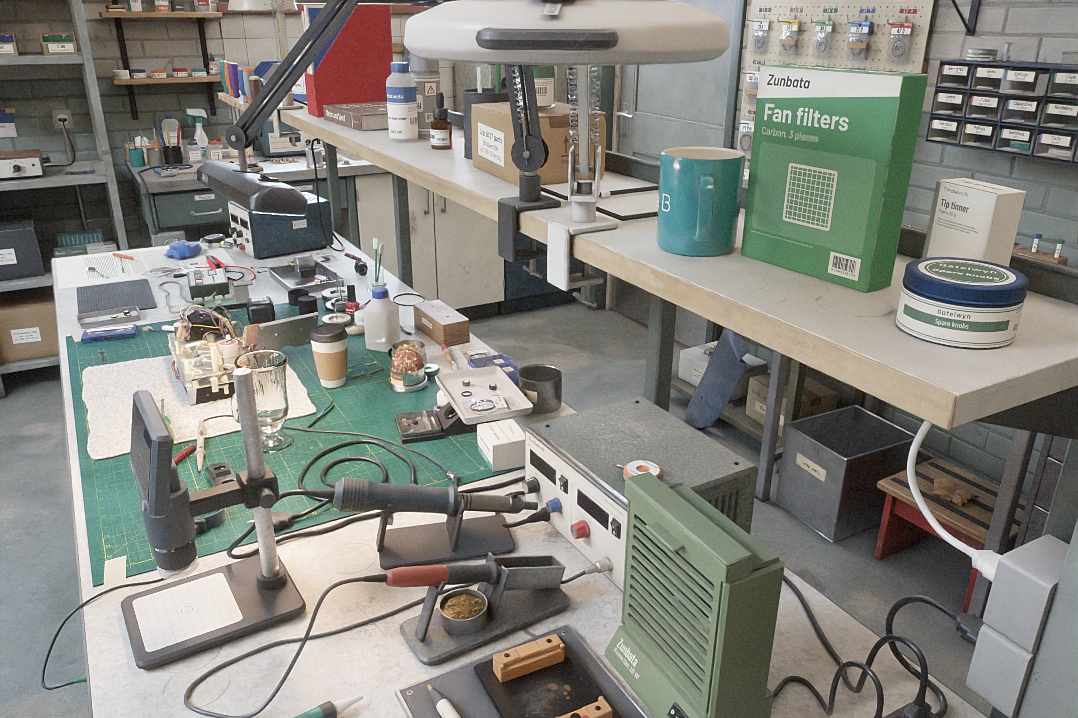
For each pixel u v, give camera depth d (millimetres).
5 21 3378
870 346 589
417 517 1137
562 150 1109
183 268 2204
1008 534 2014
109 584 1001
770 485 2736
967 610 2235
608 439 1076
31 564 2418
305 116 1795
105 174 3367
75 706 1930
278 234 2287
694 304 722
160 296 1993
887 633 871
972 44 2392
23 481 2838
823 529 2558
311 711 799
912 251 799
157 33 3648
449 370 1597
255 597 960
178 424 1365
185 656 892
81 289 2022
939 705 835
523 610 941
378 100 1825
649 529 767
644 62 505
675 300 745
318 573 1024
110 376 1539
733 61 3212
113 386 1502
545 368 1474
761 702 793
